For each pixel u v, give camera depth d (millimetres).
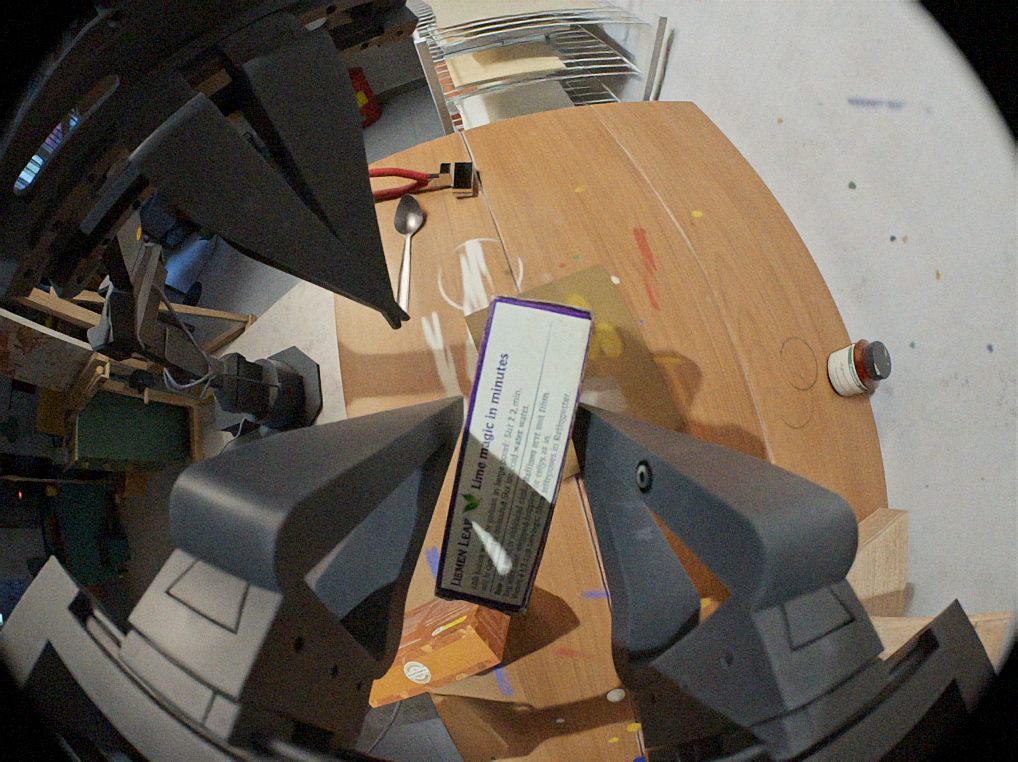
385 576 55
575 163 383
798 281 315
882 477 248
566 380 75
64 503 865
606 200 366
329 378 571
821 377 290
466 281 365
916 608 144
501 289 358
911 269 162
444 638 178
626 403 310
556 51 656
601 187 371
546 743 249
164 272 202
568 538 301
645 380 311
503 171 393
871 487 250
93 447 678
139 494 1280
